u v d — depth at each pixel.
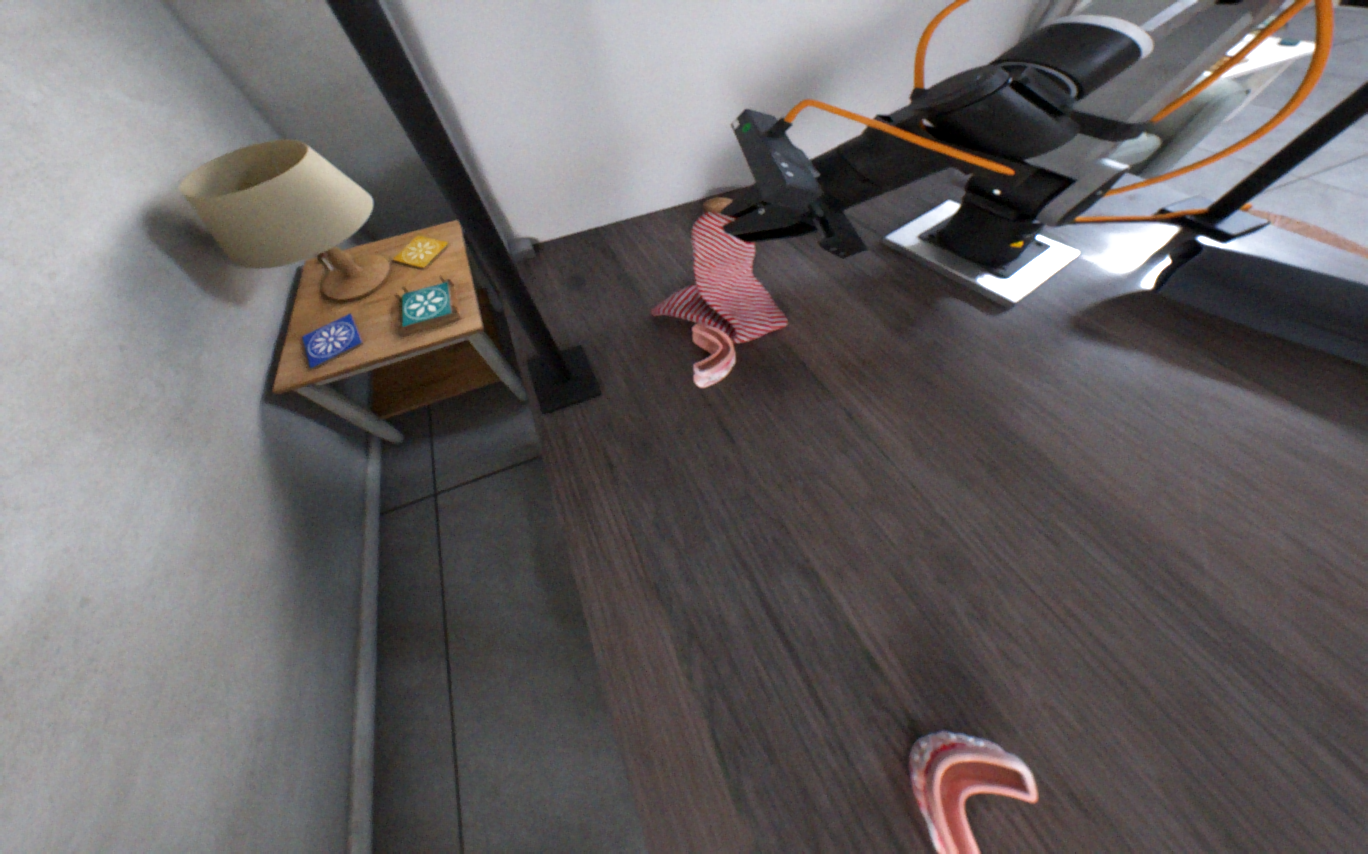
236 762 0.548
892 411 0.394
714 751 0.253
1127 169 0.395
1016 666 0.266
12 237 0.551
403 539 0.984
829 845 0.225
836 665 0.275
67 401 0.535
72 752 0.420
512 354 1.350
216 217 0.740
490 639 0.835
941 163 0.310
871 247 0.558
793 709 0.262
